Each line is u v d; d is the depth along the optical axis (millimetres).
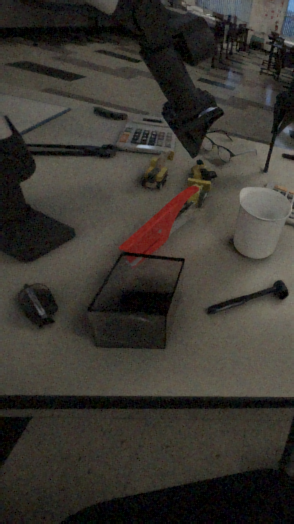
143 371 289
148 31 360
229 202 587
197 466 734
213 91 3918
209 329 347
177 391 283
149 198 523
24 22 3507
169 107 490
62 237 385
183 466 727
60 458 677
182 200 435
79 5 4235
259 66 7349
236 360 325
